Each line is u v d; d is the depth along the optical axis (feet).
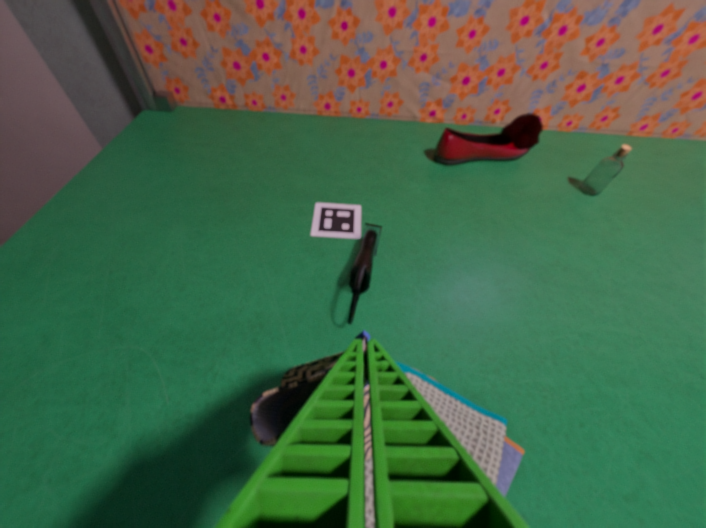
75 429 1.033
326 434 0.247
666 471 1.024
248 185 1.917
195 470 0.974
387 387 0.311
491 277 1.524
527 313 1.398
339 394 0.311
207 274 1.466
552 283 1.516
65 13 2.175
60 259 1.488
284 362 1.208
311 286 1.446
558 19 1.968
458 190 1.972
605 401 1.162
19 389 1.106
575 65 2.169
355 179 2.003
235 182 1.931
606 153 2.348
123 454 0.993
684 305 1.462
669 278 1.567
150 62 2.313
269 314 1.342
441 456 0.209
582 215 1.861
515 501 0.956
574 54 2.116
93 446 1.004
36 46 2.356
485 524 0.177
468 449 0.982
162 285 1.416
